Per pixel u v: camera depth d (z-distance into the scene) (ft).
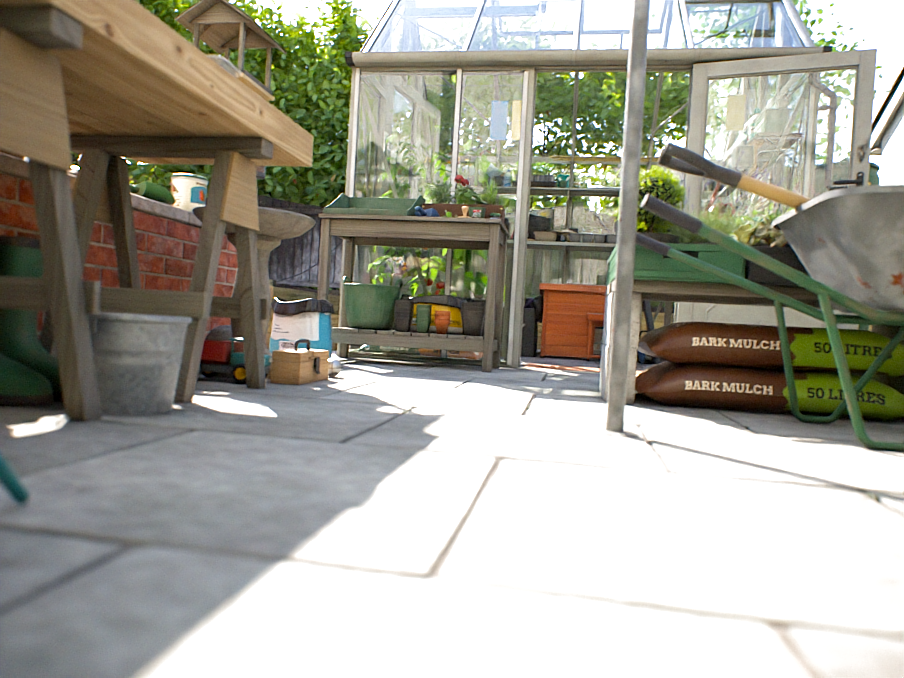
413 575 2.063
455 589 1.954
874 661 1.653
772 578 2.206
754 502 3.236
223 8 9.250
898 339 6.187
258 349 6.707
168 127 5.850
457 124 12.813
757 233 7.065
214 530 2.357
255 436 4.189
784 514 3.041
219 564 2.040
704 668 1.573
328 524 2.499
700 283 7.098
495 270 11.083
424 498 2.945
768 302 7.889
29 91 3.706
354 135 13.159
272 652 1.530
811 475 3.956
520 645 1.634
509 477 3.468
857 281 5.462
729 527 2.778
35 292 4.347
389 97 15.181
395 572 2.074
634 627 1.771
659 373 7.687
